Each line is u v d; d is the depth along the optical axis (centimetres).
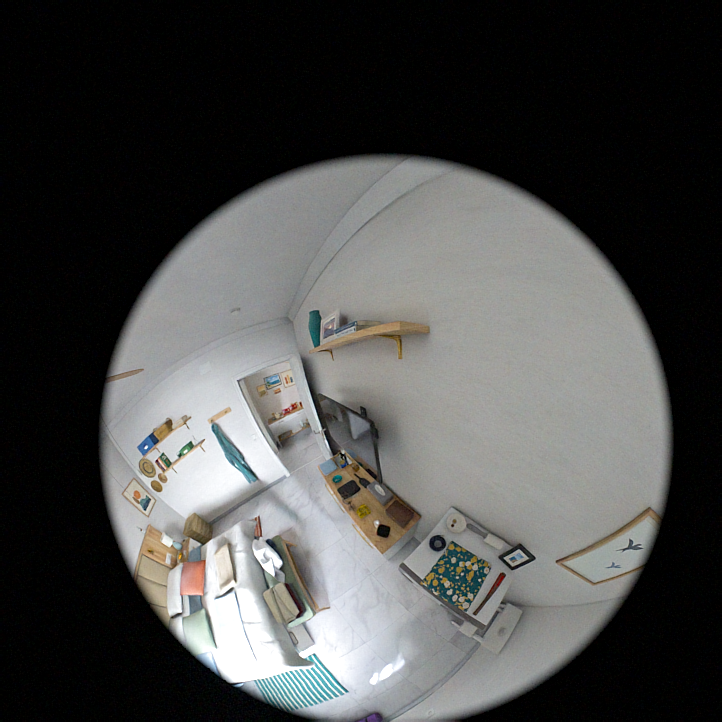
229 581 42.7
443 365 40.3
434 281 24.7
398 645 50.1
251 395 230.6
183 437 76.7
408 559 49.3
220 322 50.2
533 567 33.0
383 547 84.7
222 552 62.3
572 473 18.5
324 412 105.0
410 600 92.2
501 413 32.9
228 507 157.7
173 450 63.9
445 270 20.4
